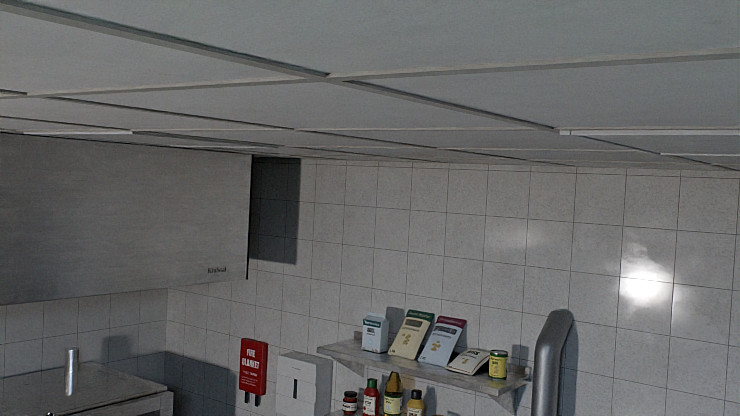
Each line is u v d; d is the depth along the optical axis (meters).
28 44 0.668
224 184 3.351
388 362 3.154
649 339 2.772
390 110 1.096
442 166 3.321
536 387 2.860
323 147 2.358
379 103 1.008
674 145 1.417
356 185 3.619
